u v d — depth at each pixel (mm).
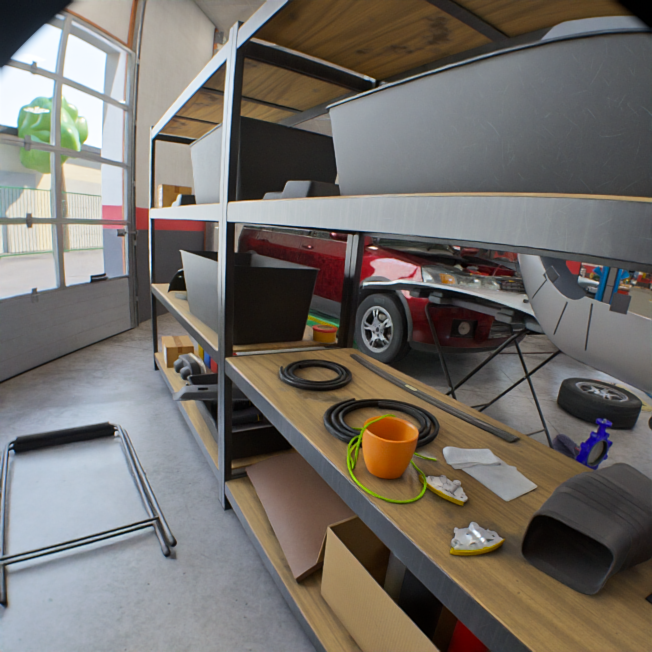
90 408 2431
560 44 438
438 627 1091
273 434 1860
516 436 1087
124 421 2334
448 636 1064
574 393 3155
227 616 1217
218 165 1591
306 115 1939
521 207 448
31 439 1896
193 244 5642
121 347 3635
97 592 1216
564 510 614
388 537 726
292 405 1140
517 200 451
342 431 994
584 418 3089
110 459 1948
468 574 604
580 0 724
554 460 986
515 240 460
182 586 1302
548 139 494
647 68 366
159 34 3834
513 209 457
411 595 976
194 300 2005
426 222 576
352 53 1241
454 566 619
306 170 1555
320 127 10355
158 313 4932
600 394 3222
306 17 1025
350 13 984
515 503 797
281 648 1136
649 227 338
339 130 855
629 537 573
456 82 582
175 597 1255
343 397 1237
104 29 2962
